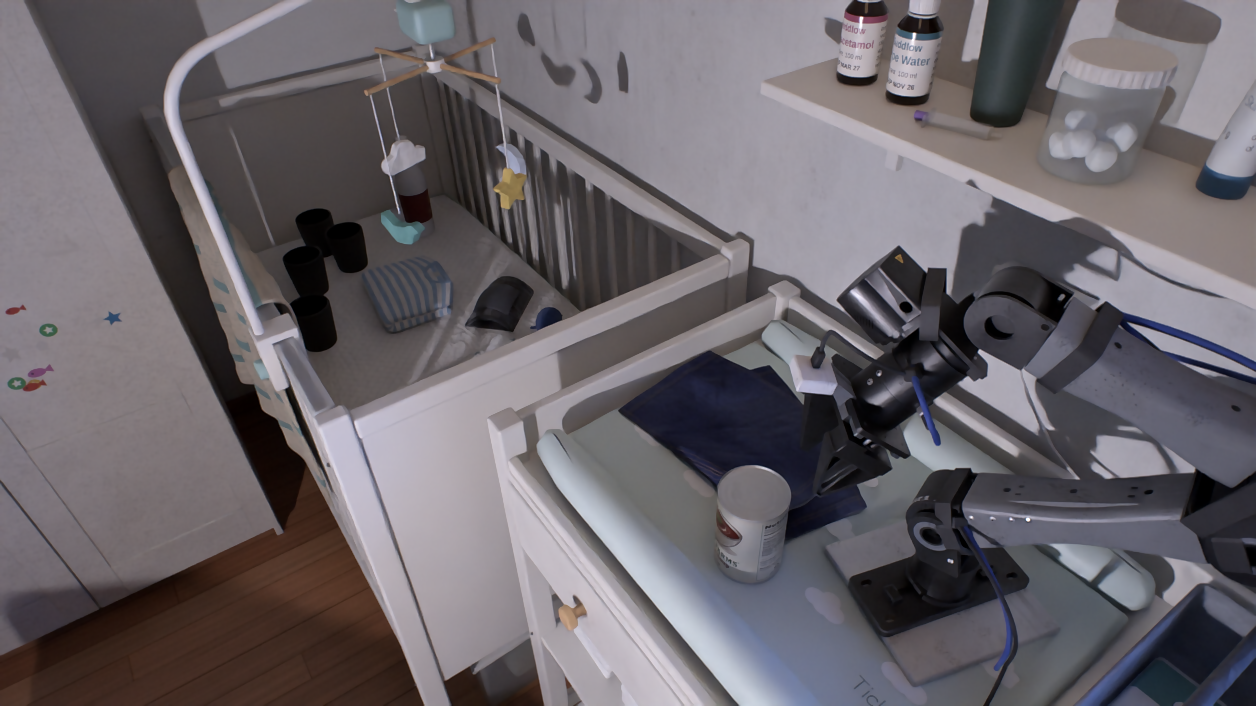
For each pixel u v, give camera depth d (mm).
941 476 830
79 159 1428
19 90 1333
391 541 1216
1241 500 589
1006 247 960
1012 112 819
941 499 795
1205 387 611
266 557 2100
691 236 1434
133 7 1838
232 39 974
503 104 1906
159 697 1808
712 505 1006
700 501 1011
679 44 1328
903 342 736
